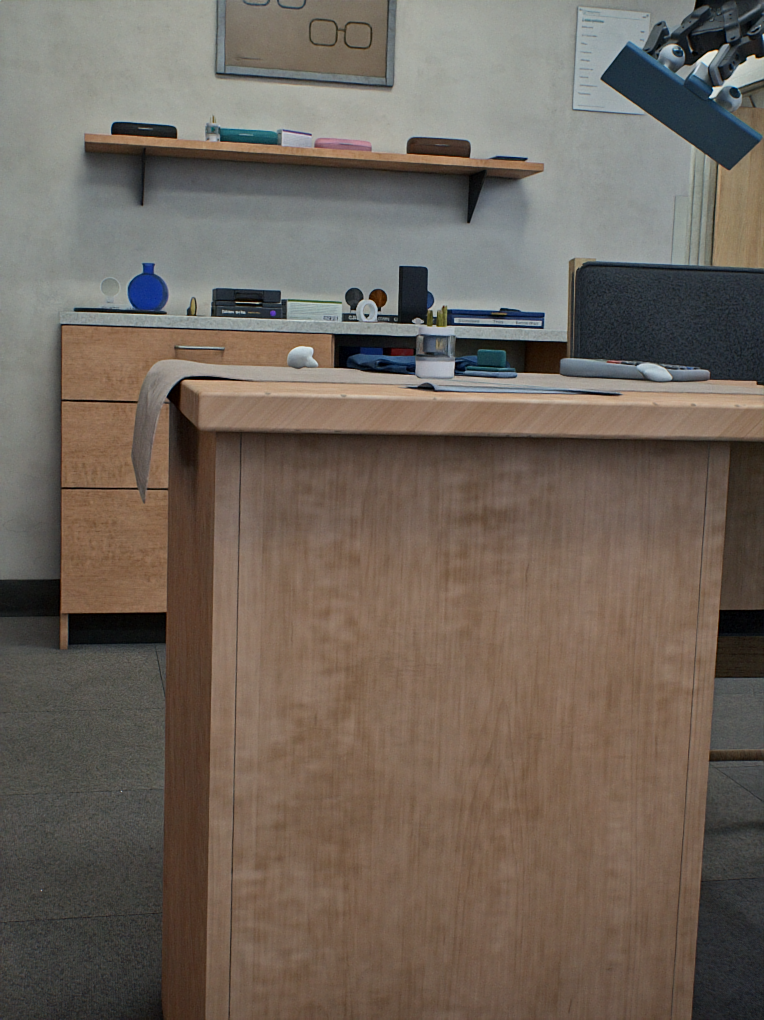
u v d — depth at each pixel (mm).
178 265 3604
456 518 990
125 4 3485
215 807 981
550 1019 1064
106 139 3330
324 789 997
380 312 3646
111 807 2217
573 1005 1066
